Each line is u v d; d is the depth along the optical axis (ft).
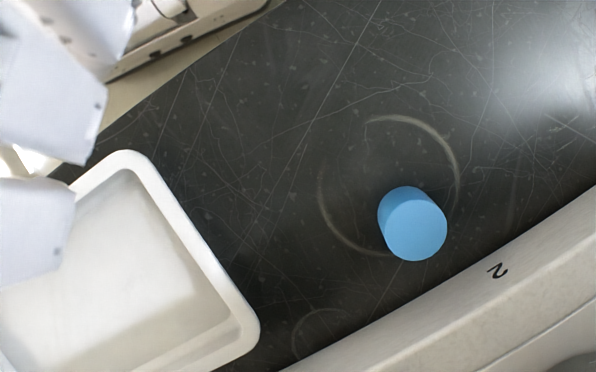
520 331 0.787
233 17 3.283
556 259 0.763
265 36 0.898
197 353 1.002
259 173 0.956
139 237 0.991
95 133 0.291
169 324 1.031
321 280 0.996
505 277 0.820
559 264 0.757
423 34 0.875
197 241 0.909
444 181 0.934
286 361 1.044
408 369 0.817
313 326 1.020
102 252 1.005
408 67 0.891
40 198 0.207
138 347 1.051
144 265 1.004
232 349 0.955
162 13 2.880
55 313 1.051
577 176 0.909
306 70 0.907
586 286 0.761
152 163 0.967
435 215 0.829
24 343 1.081
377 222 0.961
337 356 0.937
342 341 0.983
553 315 0.777
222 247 0.995
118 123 0.954
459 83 0.890
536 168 0.913
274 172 0.954
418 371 0.816
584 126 0.886
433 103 0.902
